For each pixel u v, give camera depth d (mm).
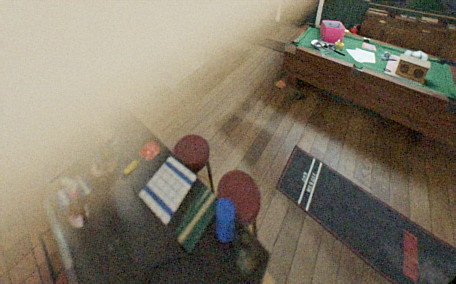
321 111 3182
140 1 65
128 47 66
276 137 2792
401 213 2125
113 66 63
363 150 2659
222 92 3535
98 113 63
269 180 2334
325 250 1879
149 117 76
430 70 2878
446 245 1926
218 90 3577
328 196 2215
